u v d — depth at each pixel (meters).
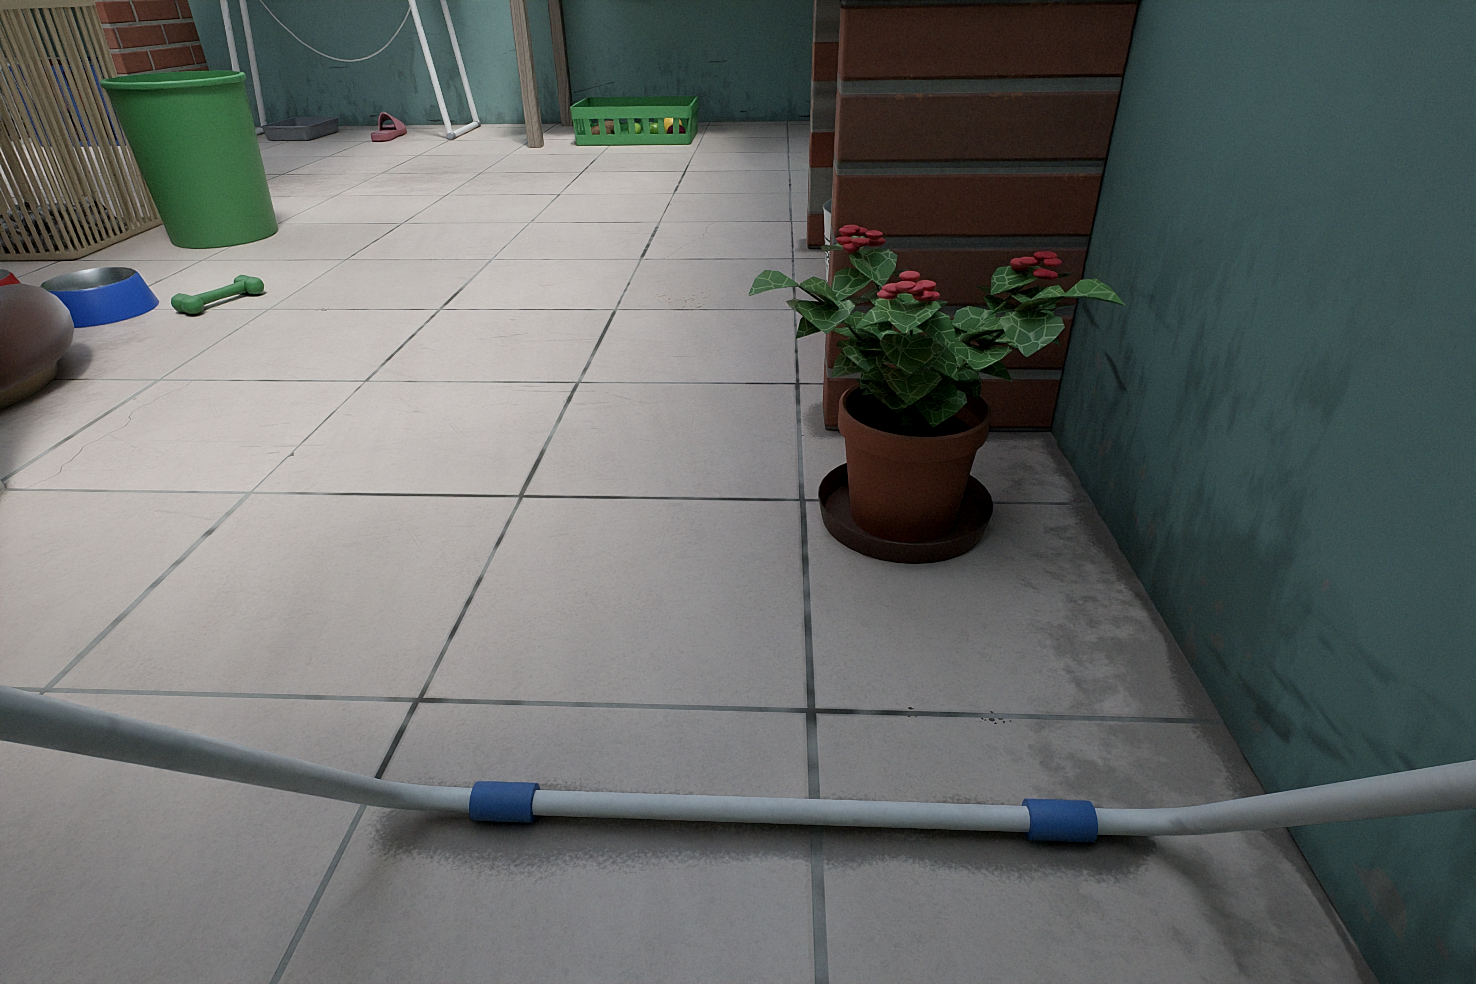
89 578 0.788
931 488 0.766
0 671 0.681
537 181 2.340
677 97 2.989
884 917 0.490
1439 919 0.414
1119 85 0.808
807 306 0.706
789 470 0.938
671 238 1.795
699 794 0.566
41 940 0.487
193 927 0.492
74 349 1.296
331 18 3.161
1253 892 0.499
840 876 0.513
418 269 1.631
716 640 0.698
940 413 0.746
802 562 0.789
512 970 0.467
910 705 0.632
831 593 0.749
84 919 0.497
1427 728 0.423
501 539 0.831
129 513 0.885
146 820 0.556
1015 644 0.688
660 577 0.773
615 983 0.460
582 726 0.620
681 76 3.200
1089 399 0.885
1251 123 0.588
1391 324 0.451
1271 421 0.559
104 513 0.886
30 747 0.612
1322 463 0.507
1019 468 0.933
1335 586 0.494
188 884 0.516
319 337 1.322
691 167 2.476
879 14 0.787
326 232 1.891
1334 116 0.500
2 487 0.928
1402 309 0.444
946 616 0.719
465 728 0.620
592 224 1.911
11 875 0.523
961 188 0.864
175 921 0.495
